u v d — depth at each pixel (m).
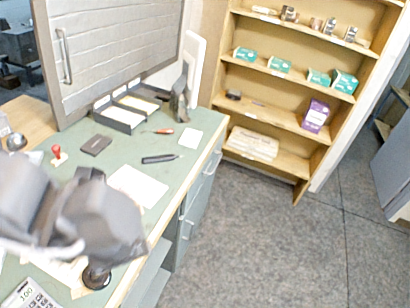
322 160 1.682
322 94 1.647
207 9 1.578
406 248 1.830
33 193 0.188
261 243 1.711
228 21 1.361
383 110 4.146
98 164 0.782
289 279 1.510
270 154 1.861
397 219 2.030
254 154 1.908
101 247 0.209
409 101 2.632
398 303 1.411
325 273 1.573
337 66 1.486
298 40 1.485
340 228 1.926
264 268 1.555
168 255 1.184
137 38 1.115
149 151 0.879
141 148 0.884
